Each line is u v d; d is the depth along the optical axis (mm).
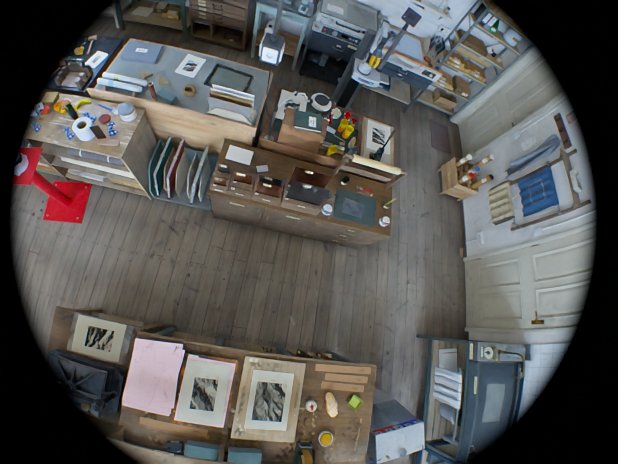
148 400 1385
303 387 1671
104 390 1472
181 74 2178
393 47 2384
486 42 3258
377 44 2357
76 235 2337
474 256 3296
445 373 2305
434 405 2485
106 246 2392
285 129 2093
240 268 2677
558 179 2348
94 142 1796
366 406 1730
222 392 1523
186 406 1443
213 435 1442
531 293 2422
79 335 1585
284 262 2817
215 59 2326
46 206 2310
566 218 2197
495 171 3242
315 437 1584
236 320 2514
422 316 3048
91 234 2383
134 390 1381
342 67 3919
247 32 3351
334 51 3272
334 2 2933
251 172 2213
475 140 3908
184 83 2157
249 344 2323
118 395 1498
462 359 2731
